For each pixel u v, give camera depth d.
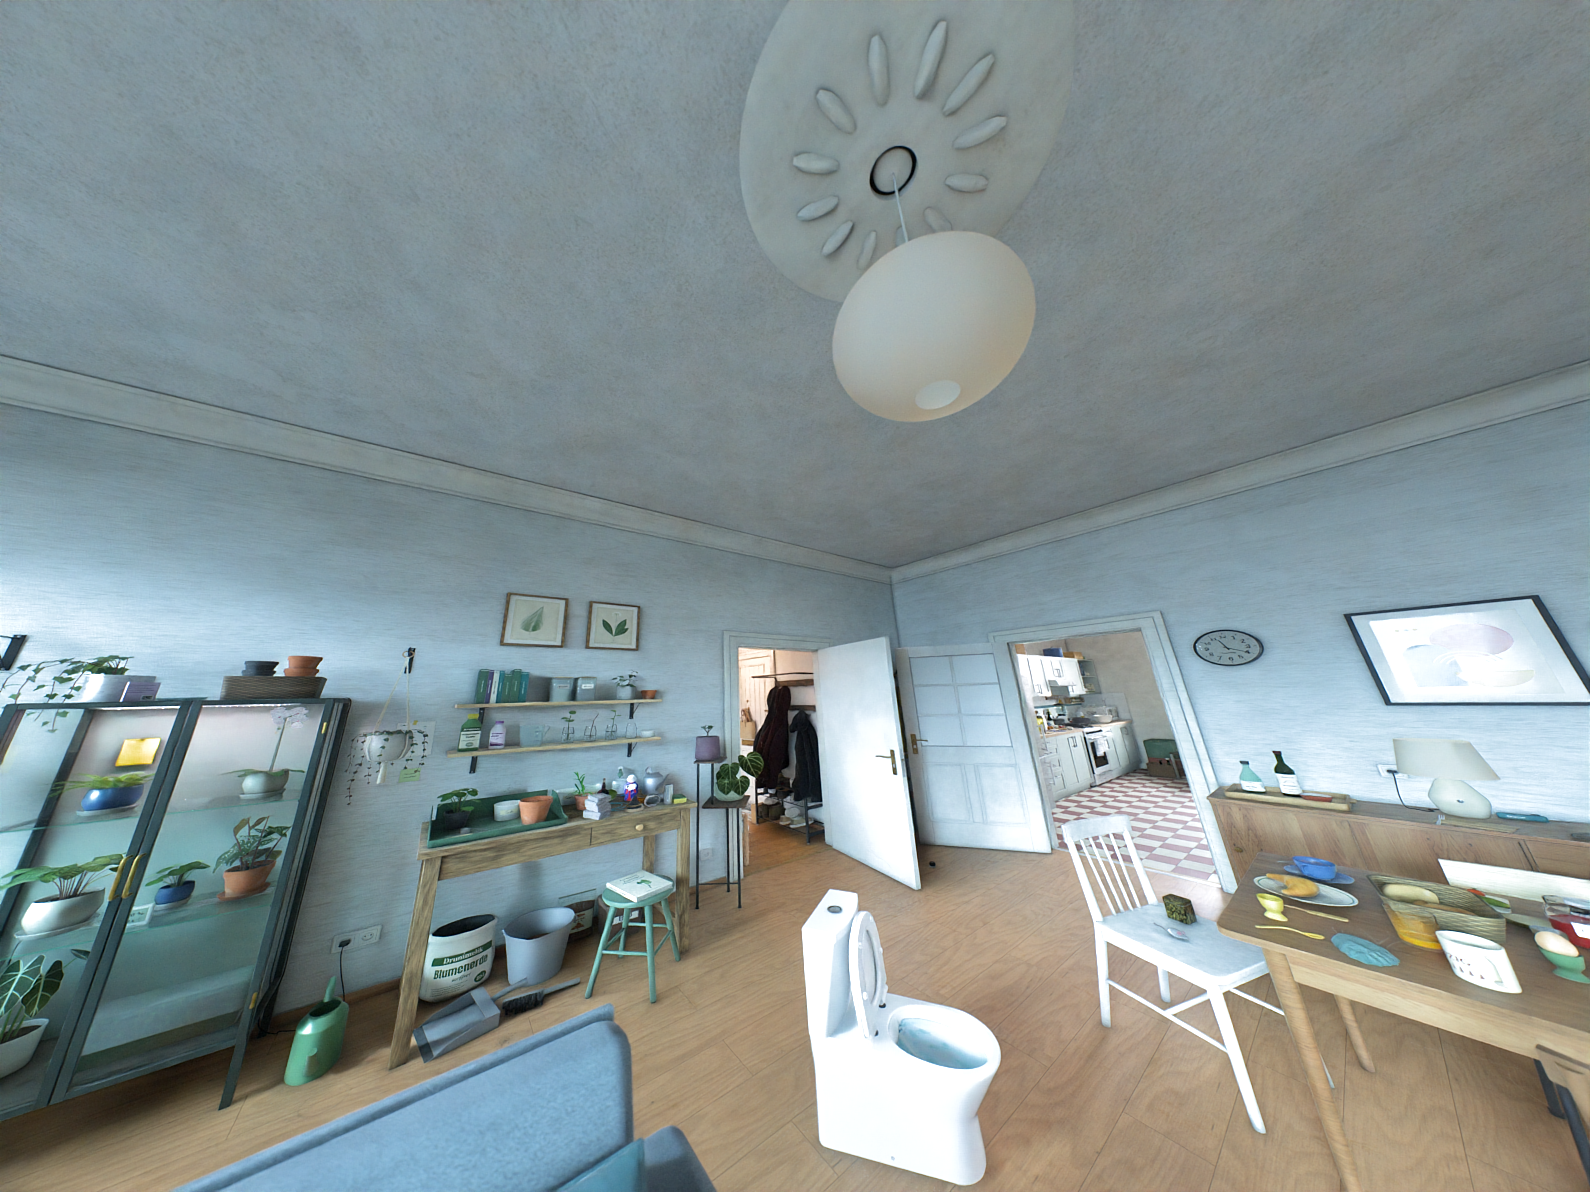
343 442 2.174
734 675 3.298
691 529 3.364
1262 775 2.500
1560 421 1.958
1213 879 2.701
